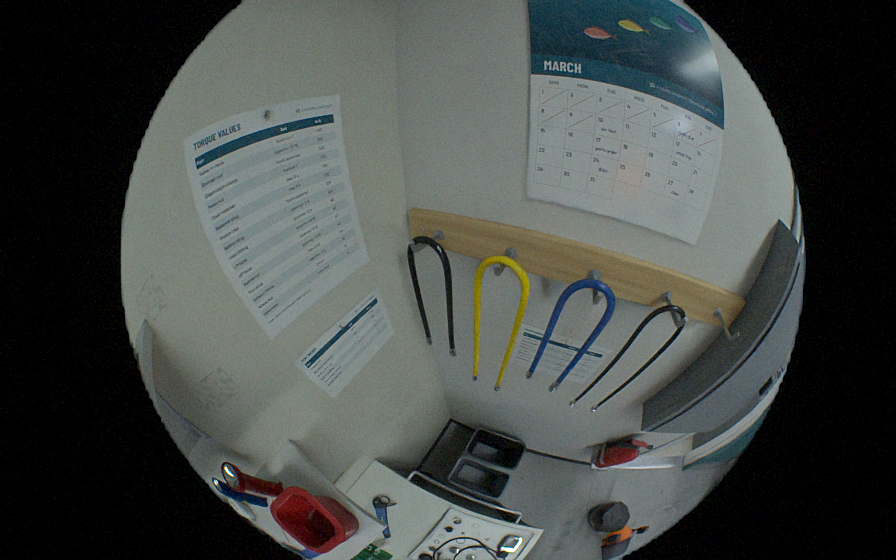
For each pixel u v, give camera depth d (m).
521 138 0.263
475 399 0.835
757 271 0.120
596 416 0.524
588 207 0.266
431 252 0.463
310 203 0.237
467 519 0.328
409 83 0.278
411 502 0.378
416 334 0.592
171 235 0.073
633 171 0.208
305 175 0.217
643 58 0.116
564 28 0.141
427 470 1.013
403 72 0.269
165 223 0.062
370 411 0.457
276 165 0.177
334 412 0.339
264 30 0.062
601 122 0.198
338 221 0.288
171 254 0.075
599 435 0.596
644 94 0.146
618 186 0.229
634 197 0.224
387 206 0.376
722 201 0.143
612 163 0.218
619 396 0.426
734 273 0.161
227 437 0.104
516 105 0.239
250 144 0.136
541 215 0.310
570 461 0.972
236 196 0.142
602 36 0.125
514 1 0.138
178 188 0.070
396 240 0.425
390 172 0.357
